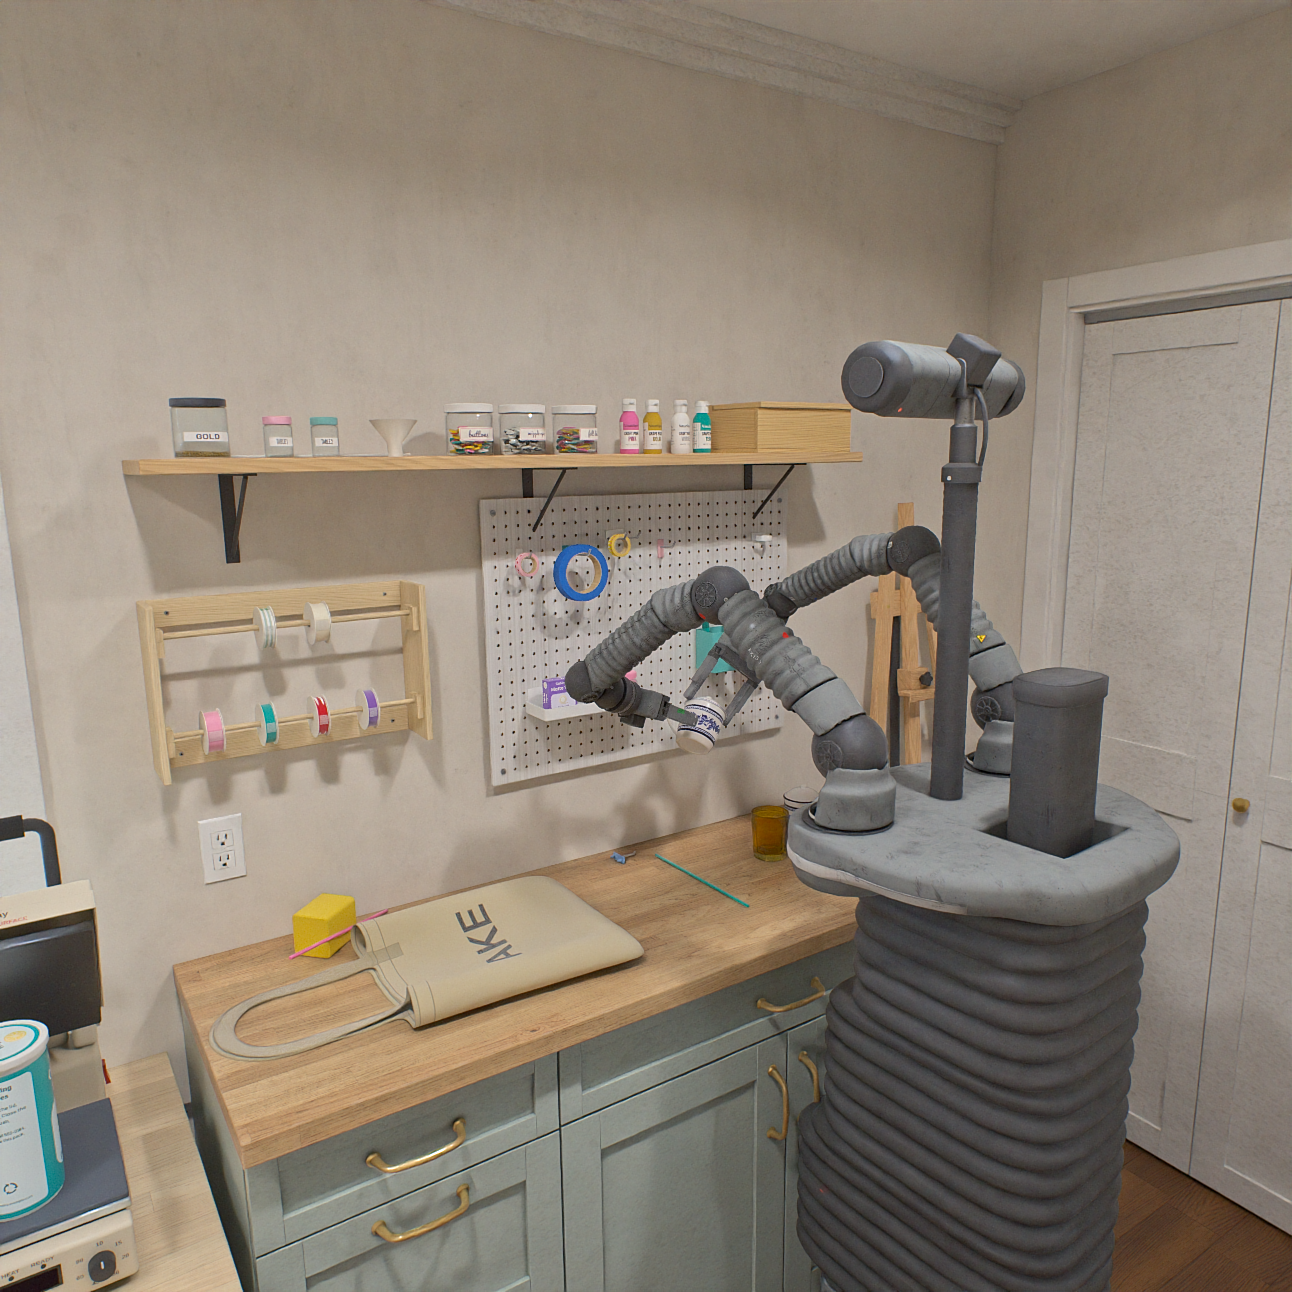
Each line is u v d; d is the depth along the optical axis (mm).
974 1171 1409
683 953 1699
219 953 1721
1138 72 2174
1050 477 2448
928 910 1399
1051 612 2506
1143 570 2341
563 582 1881
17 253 1418
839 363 2307
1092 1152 1415
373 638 1794
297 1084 1355
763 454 1963
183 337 1551
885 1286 1613
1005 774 1635
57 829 1559
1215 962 2296
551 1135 1540
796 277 2199
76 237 1454
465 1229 1488
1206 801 2271
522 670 1947
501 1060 1432
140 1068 1652
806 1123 1750
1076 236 2337
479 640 1910
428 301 1755
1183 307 2189
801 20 1956
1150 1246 2215
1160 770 2354
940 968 1383
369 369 1716
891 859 1316
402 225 1710
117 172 1470
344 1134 1346
